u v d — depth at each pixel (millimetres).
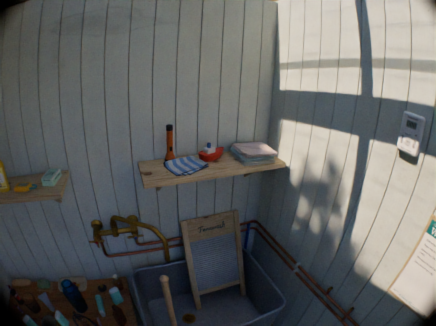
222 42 935
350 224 755
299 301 1034
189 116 999
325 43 761
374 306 605
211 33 900
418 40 418
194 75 942
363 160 693
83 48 716
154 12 776
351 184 749
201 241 1196
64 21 635
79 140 835
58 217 891
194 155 1065
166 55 865
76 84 755
